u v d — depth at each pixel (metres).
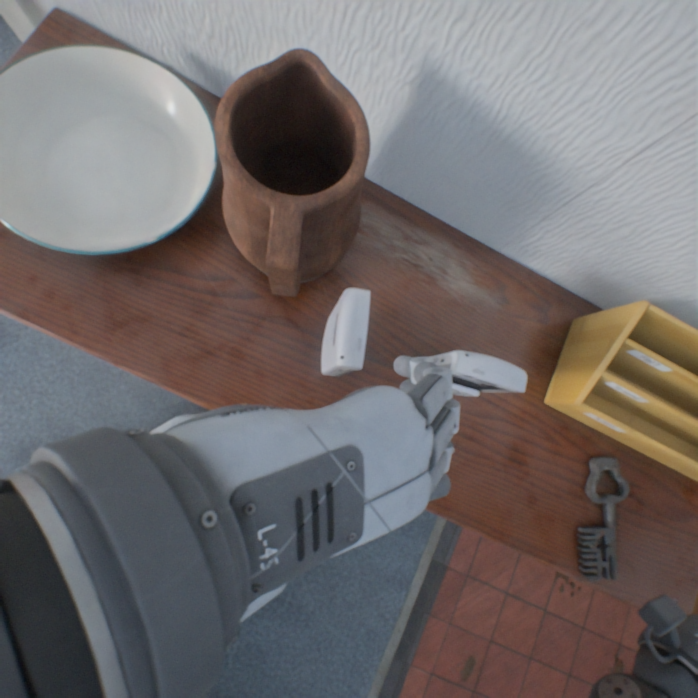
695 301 0.403
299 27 0.311
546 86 0.268
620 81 0.245
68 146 0.385
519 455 0.433
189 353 0.384
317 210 0.254
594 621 1.270
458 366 0.299
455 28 0.259
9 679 0.052
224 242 0.407
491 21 0.246
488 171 0.363
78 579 0.059
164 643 0.061
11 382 1.062
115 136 0.395
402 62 0.299
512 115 0.300
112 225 0.382
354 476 0.108
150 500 0.069
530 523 0.424
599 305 0.488
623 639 1.280
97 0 0.383
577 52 0.241
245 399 0.388
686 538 0.457
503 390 0.334
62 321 0.367
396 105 0.340
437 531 1.214
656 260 0.373
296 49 0.254
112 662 0.058
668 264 0.371
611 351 0.388
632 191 0.315
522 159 0.334
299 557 0.100
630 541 0.443
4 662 0.053
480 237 0.466
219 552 0.074
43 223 0.355
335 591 1.137
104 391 1.101
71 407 1.080
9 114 0.356
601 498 0.432
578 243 0.400
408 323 0.432
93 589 0.059
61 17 0.410
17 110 0.360
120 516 0.064
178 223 0.352
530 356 0.454
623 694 0.284
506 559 1.248
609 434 0.450
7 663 0.053
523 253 0.457
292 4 0.295
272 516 0.092
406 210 0.452
